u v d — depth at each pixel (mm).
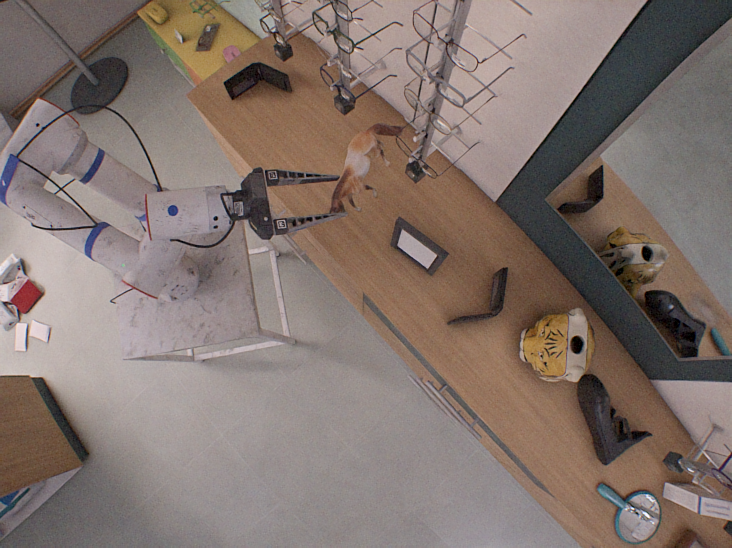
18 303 1769
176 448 1686
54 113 677
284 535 1608
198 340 1135
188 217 631
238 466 1674
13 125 1917
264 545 1595
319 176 769
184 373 1759
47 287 1839
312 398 1741
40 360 1757
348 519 1627
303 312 1817
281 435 1706
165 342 1133
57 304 1820
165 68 2109
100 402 1721
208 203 642
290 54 1062
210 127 1261
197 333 1139
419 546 1597
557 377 849
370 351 1783
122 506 1614
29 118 658
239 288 1166
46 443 1445
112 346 1780
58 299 1826
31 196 661
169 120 2028
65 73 2121
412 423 1718
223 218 659
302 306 1823
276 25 951
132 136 2013
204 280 1171
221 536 1600
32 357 1759
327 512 1634
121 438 1688
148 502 1624
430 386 1084
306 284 1843
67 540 1565
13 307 1776
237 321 1147
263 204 698
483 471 1669
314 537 1607
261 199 637
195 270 1154
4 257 1875
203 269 1178
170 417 1715
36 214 662
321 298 1830
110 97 2051
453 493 1650
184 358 1552
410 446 1697
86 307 1818
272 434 1707
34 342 1776
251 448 1693
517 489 1647
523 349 911
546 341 858
